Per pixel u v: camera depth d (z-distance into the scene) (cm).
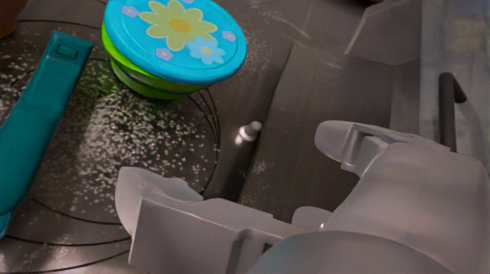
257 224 13.6
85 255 37.8
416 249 10.3
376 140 19.9
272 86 58.7
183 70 42.9
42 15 49.0
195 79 43.3
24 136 33.8
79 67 42.3
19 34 46.5
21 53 45.4
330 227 11.5
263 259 8.8
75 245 37.8
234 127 52.2
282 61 62.3
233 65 46.2
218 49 46.5
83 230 38.8
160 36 44.0
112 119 45.9
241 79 57.0
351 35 73.3
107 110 46.2
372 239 9.4
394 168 13.4
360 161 20.5
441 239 10.7
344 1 78.1
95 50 49.6
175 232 13.8
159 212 14.0
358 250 8.7
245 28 62.7
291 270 7.7
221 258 13.2
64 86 40.3
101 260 38.1
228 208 14.6
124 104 47.4
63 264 36.7
